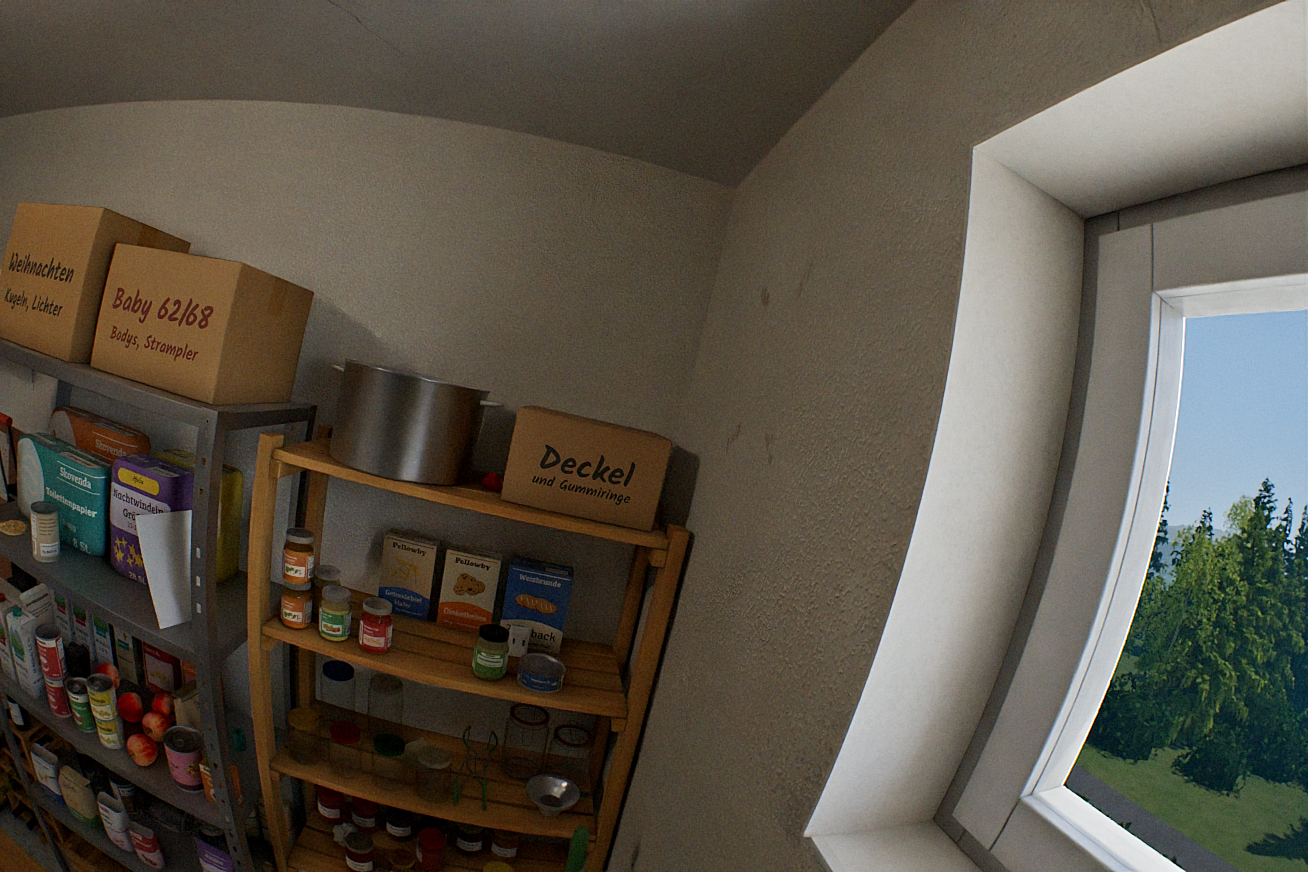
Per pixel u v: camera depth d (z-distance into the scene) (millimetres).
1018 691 366
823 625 470
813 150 752
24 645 561
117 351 647
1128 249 337
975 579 398
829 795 386
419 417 833
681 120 939
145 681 905
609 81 840
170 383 678
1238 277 231
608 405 1177
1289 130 157
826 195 675
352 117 1013
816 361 616
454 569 1056
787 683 502
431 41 745
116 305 640
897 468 422
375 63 817
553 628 1078
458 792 939
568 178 1128
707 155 1064
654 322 1186
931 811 414
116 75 680
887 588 395
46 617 694
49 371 558
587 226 1144
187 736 733
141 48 605
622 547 1202
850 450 502
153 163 890
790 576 559
